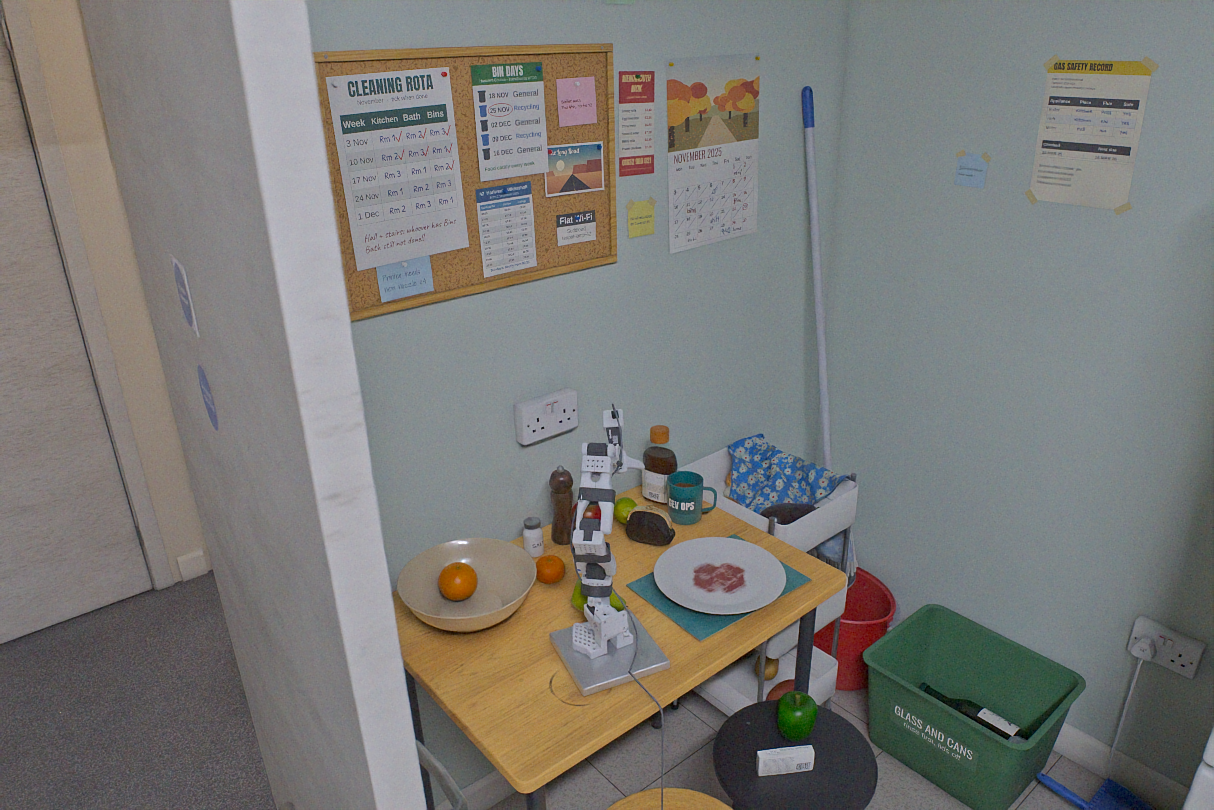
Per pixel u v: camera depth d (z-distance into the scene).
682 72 1.786
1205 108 1.552
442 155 1.475
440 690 1.400
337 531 0.615
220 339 0.769
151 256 1.056
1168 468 1.781
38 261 2.416
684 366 2.064
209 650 2.621
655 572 1.657
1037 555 2.079
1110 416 1.850
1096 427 1.881
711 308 2.066
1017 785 1.958
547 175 1.629
